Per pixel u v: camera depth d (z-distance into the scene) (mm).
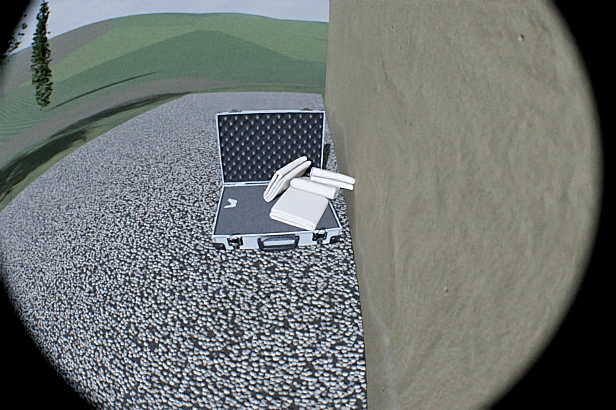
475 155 184
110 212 817
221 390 300
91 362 224
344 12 1077
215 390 296
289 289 596
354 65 872
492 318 106
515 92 114
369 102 649
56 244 545
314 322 497
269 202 864
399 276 343
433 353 170
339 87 1356
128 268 576
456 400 79
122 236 702
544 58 67
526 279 84
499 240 132
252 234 701
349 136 979
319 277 636
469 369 96
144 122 2203
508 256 115
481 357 91
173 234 760
